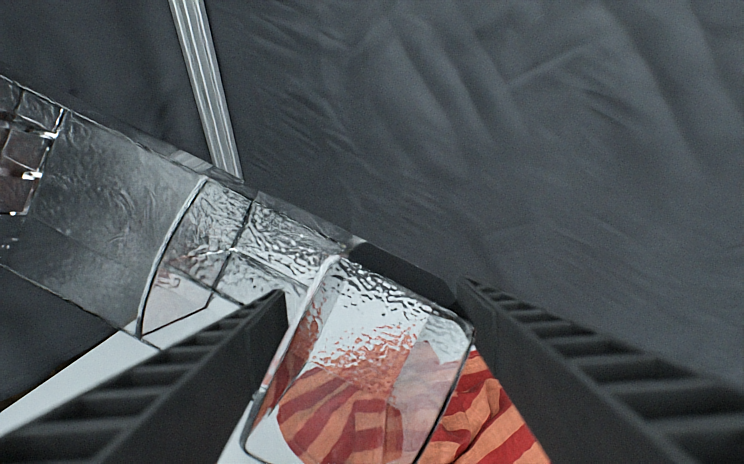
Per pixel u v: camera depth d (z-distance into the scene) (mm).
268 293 126
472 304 111
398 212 463
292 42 420
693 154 288
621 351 67
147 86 441
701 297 344
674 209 314
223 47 468
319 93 435
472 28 322
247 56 463
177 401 60
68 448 52
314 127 468
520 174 363
